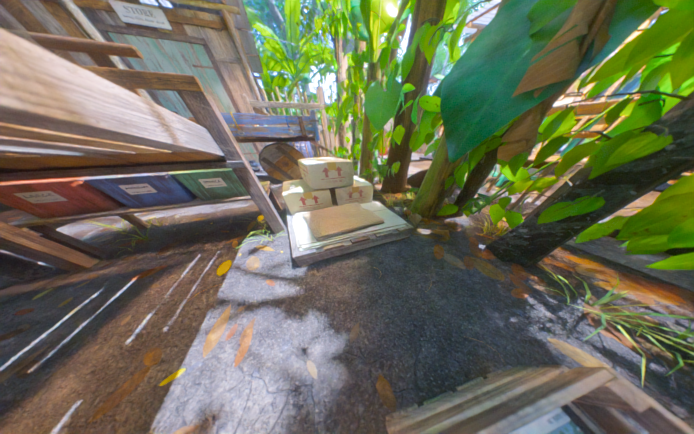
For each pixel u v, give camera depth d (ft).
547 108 1.197
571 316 1.532
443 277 1.974
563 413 0.835
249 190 2.209
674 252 2.219
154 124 0.953
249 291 1.827
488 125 1.397
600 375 0.694
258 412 1.019
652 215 0.959
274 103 6.360
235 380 1.155
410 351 1.298
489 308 1.613
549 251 1.871
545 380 0.826
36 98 0.506
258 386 1.126
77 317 1.582
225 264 2.217
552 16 1.115
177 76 1.336
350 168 2.738
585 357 1.243
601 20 0.926
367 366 1.216
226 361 1.254
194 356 1.286
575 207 1.280
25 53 0.517
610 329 1.420
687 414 0.990
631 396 0.632
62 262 2.031
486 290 1.801
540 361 1.231
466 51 1.572
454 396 0.957
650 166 1.199
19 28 5.390
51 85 0.553
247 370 1.204
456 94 1.580
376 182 6.147
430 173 2.798
